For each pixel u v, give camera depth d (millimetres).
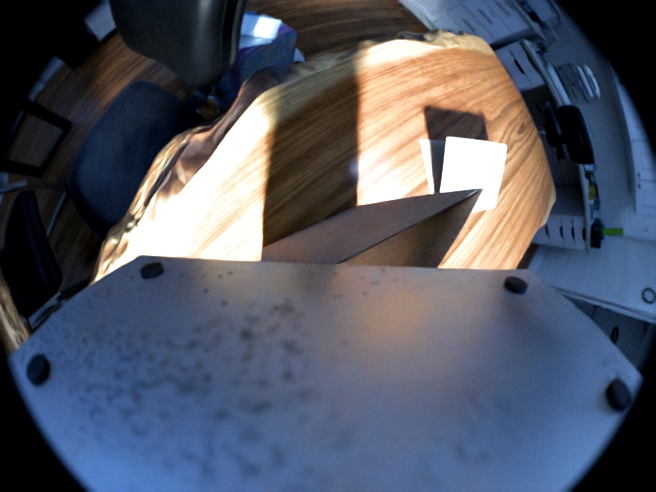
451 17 743
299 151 200
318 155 206
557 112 570
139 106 345
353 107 209
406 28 980
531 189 340
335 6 823
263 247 203
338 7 829
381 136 223
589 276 957
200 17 116
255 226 198
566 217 1104
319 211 214
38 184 259
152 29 128
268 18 407
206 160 177
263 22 408
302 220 210
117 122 330
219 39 174
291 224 208
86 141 293
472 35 260
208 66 218
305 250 107
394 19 945
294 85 188
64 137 443
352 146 215
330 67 195
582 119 404
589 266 1002
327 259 76
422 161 242
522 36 511
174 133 398
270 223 202
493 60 281
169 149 181
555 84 542
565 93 512
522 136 319
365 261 130
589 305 1914
